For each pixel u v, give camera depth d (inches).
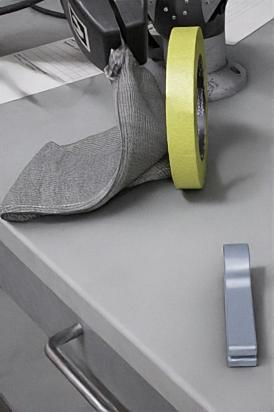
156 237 19.16
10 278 26.76
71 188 20.68
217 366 14.78
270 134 23.81
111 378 21.47
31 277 24.32
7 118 27.18
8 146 25.01
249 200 20.32
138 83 21.33
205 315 16.22
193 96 18.00
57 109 27.44
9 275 26.71
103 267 18.22
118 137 23.05
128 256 18.53
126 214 20.32
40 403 46.47
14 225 20.40
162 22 24.82
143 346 15.57
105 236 19.45
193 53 18.32
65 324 23.19
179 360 15.05
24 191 20.38
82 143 23.34
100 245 19.10
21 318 54.28
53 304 23.42
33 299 25.23
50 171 21.11
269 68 29.04
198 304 16.58
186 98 18.02
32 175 20.92
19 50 34.32
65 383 47.86
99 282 17.69
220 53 26.86
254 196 20.48
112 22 20.22
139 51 21.56
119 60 20.57
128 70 20.43
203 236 18.98
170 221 19.78
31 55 33.37
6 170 23.43
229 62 27.78
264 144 23.22
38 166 21.23
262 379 14.33
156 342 15.61
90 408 45.69
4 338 52.45
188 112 18.06
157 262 18.18
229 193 20.76
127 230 19.60
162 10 24.57
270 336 15.40
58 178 20.94
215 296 16.77
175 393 14.90
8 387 48.01
